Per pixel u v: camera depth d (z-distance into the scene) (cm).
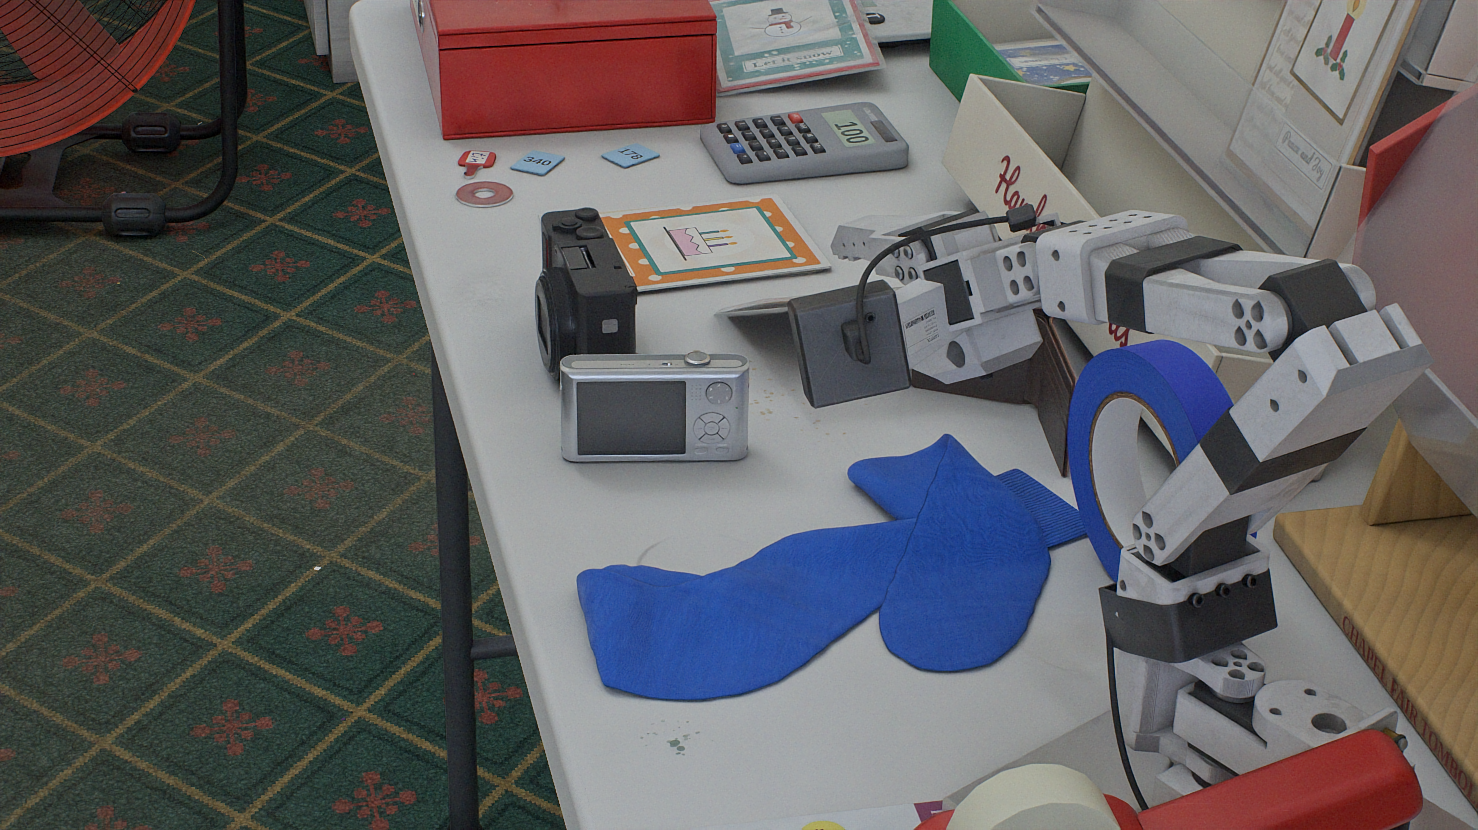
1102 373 117.3
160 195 331.3
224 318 301.6
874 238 110.0
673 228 152.2
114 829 218.7
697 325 142.4
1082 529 123.8
